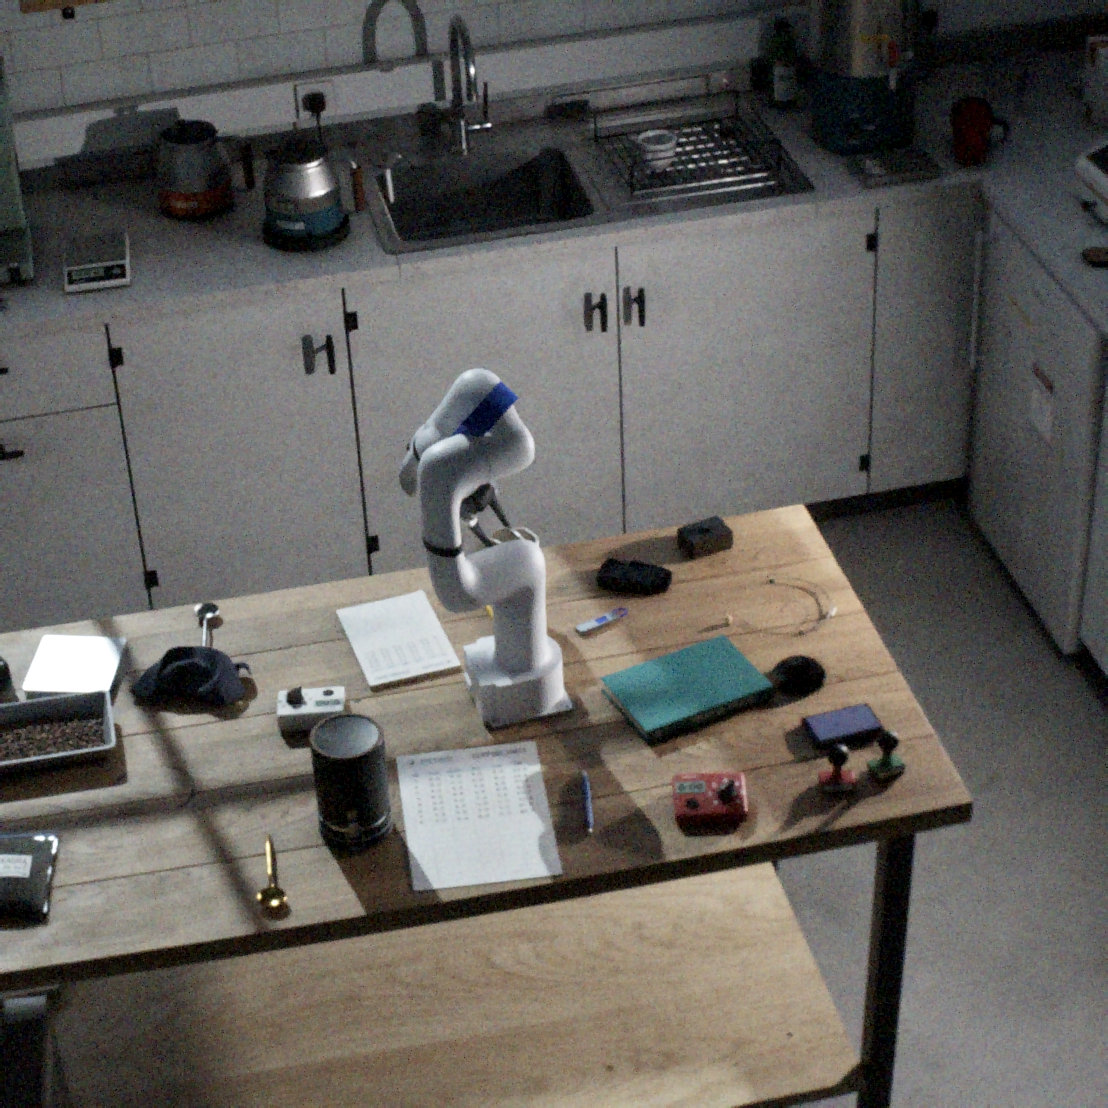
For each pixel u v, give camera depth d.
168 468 5.076
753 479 5.299
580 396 5.125
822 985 3.820
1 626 5.225
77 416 4.982
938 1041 4.041
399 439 5.118
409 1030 3.841
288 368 4.992
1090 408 4.558
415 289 4.938
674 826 3.295
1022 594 5.140
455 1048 3.794
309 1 5.213
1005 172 4.975
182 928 3.219
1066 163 4.985
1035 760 4.659
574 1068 3.727
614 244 4.921
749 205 4.954
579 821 3.327
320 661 3.716
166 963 3.203
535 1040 3.790
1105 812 4.498
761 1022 3.765
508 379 5.079
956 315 5.154
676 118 5.359
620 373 5.115
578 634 3.707
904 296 5.110
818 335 5.130
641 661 3.630
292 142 4.933
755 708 3.501
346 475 5.146
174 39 5.216
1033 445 4.889
